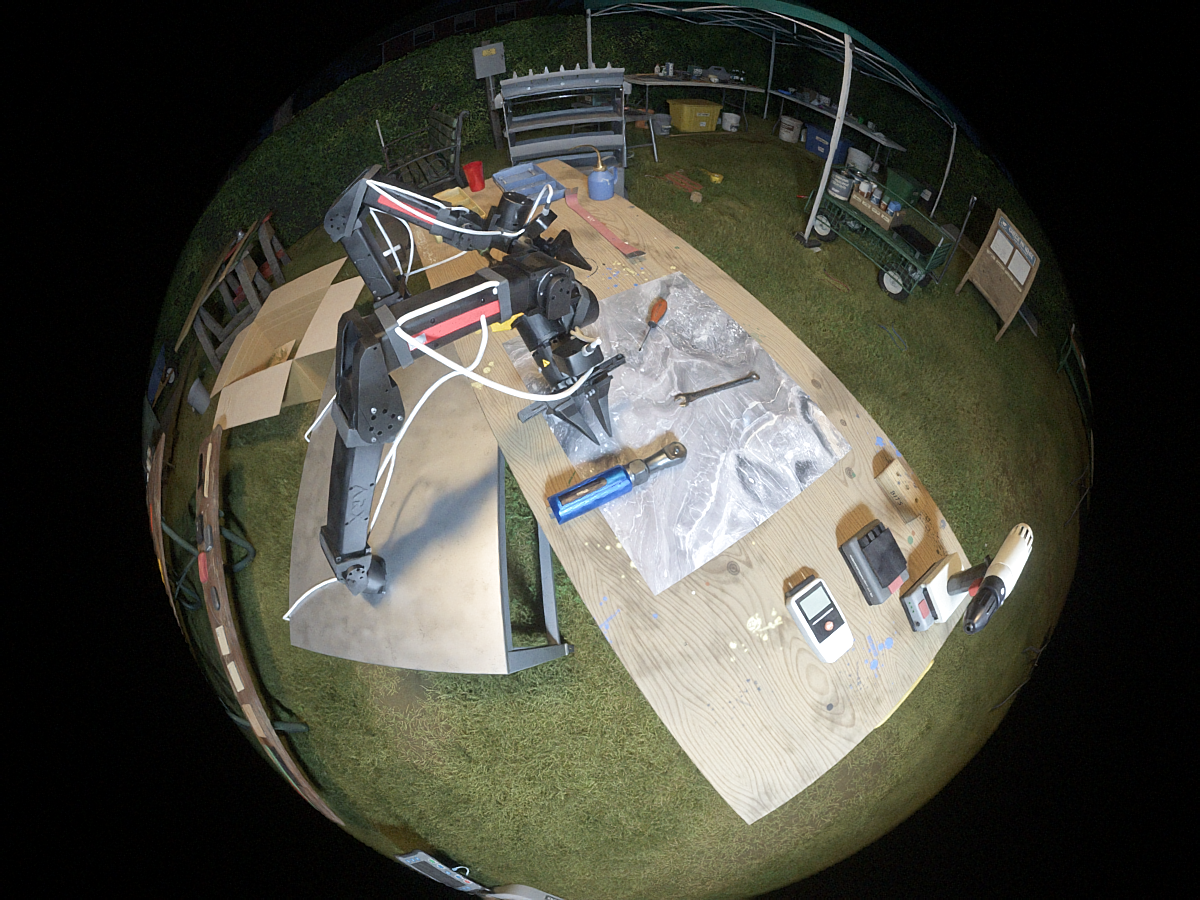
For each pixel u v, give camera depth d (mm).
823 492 564
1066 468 1278
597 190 963
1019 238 1146
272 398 1250
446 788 819
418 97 2278
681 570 513
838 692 410
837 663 433
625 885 575
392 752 850
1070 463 1283
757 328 731
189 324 1057
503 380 672
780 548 524
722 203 2309
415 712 961
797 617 455
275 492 1332
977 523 1200
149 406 1130
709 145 3151
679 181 2588
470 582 535
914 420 1472
